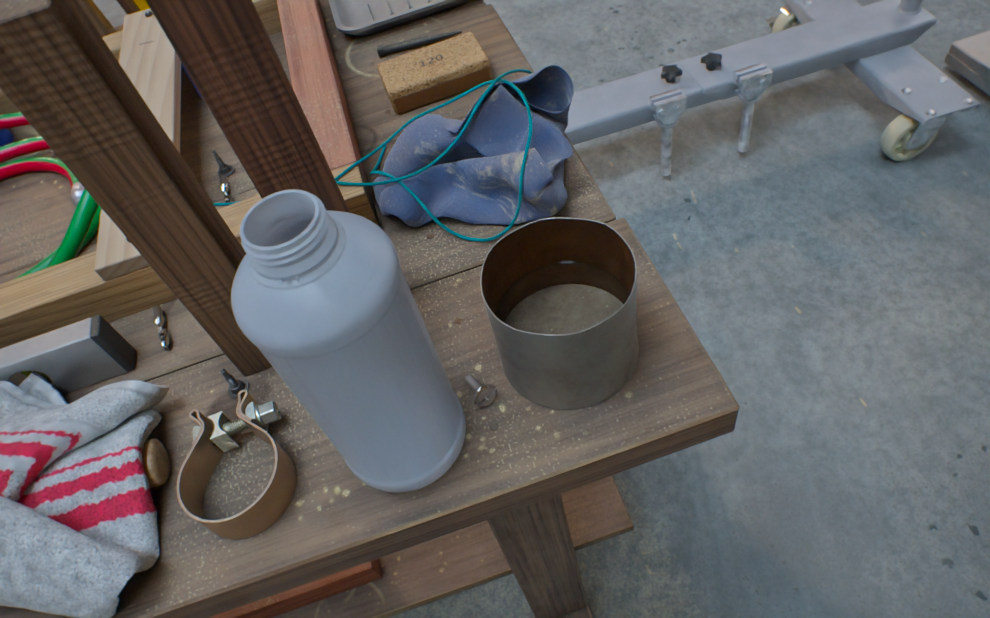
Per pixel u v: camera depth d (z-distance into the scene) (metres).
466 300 0.558
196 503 0.480
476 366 0.519
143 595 0.456
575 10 2.169
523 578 0.744
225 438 0.494
